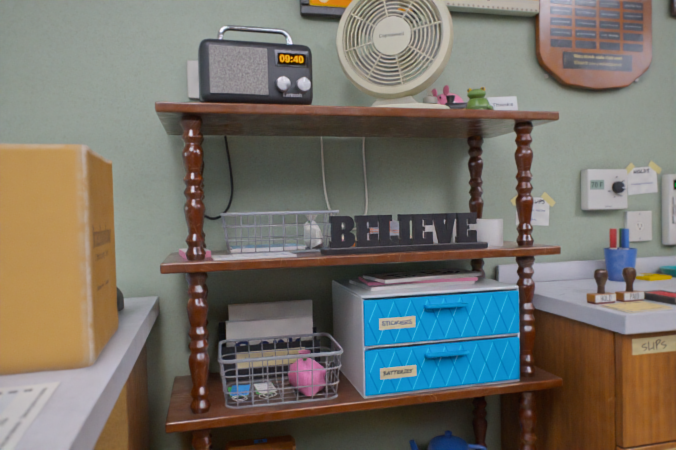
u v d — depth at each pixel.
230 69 0.988
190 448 1.224
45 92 1.136
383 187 1.323
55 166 0.627
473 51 1.374
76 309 0.635
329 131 1.178
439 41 1.124
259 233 1.252
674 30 1.524
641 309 1.000
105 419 0.568
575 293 1.219
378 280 1.098
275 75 1.015
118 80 1.171
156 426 1.205
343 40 1.128
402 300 1.028
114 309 0.820
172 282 1.207
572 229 1.456
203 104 0.925
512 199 1.408
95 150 1.162
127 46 1.174
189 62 1.194
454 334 1.056
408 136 1.289
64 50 1.143
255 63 1.001
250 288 1.249
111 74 1.167
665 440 1.018
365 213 1.305
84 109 1.155
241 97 0.999
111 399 0.605
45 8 1.133
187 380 1.156
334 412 0.994
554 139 1.437
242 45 0.997
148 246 1.193
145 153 1.187
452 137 1.327
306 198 1.277
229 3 1.224
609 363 1.019
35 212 0.624
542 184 1.431
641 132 1.504
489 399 1.406
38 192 0.624
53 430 0.457
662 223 1.521
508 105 1.125
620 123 1.487
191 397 1.049
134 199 1.184
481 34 1.379
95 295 0.684
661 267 1.486
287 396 1.042
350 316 1.097
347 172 1.300
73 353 0.634
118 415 0.884
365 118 1.021
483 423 1.326
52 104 1.140
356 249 1.011
